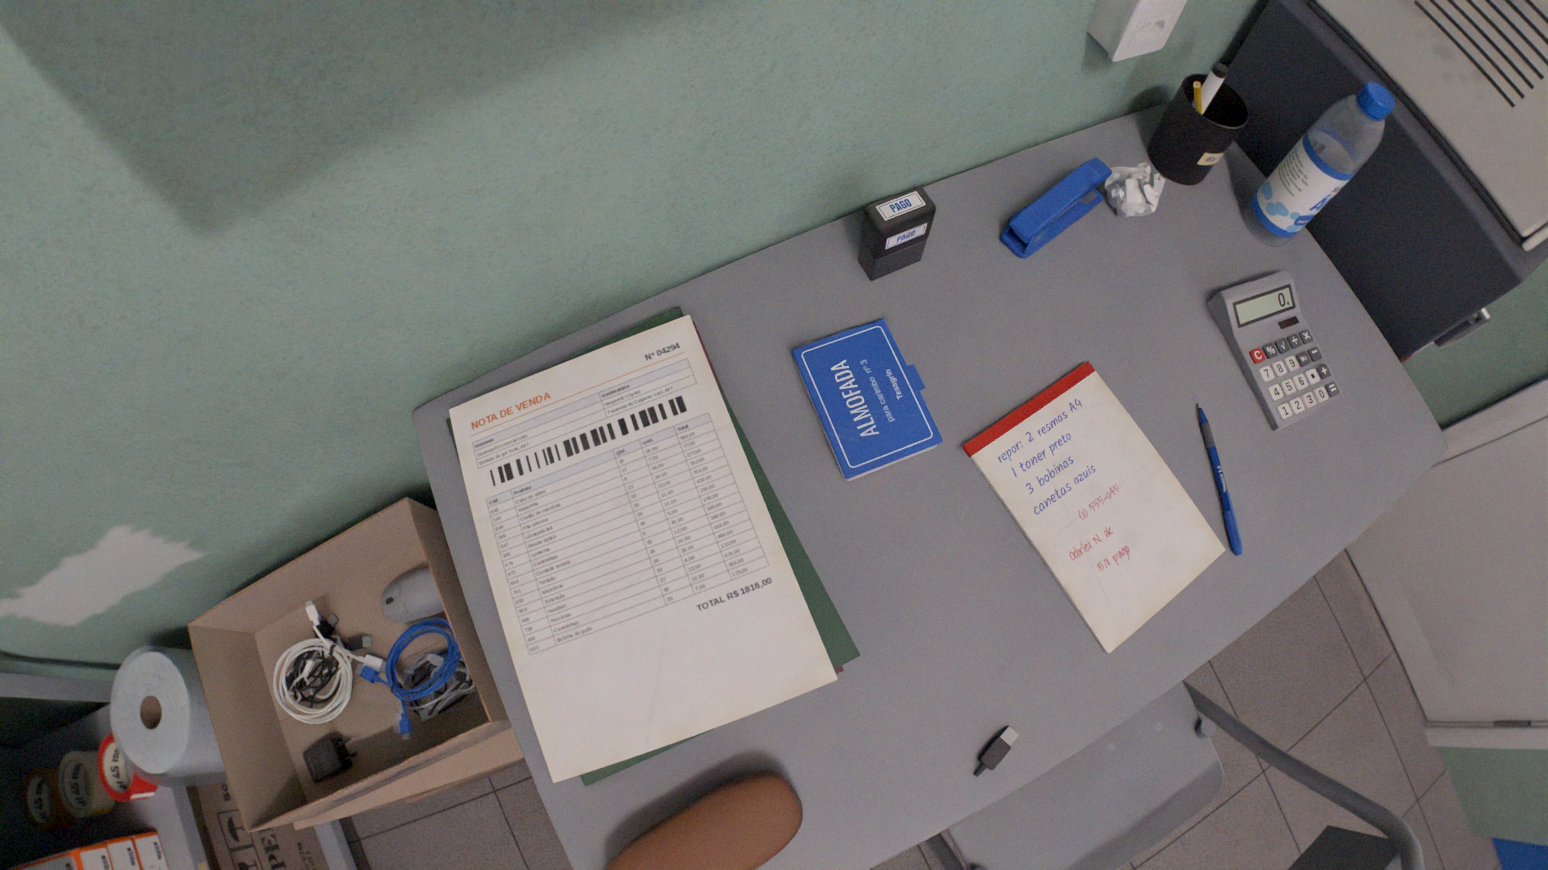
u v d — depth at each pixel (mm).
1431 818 1009
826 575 535
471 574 539
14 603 487
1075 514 539
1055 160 675
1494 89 402
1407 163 508
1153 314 609
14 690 523
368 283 446
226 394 455
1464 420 846
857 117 542
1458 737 984
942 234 642
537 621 459
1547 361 677
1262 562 523
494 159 412
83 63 208
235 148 300
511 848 1094
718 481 492
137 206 287
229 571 688
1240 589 516
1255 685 1155
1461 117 447
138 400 401
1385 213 558
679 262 617
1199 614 511
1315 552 523
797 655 449
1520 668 827
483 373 620
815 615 461
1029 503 544
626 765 427
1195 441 564
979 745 485
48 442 371
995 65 550
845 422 559
